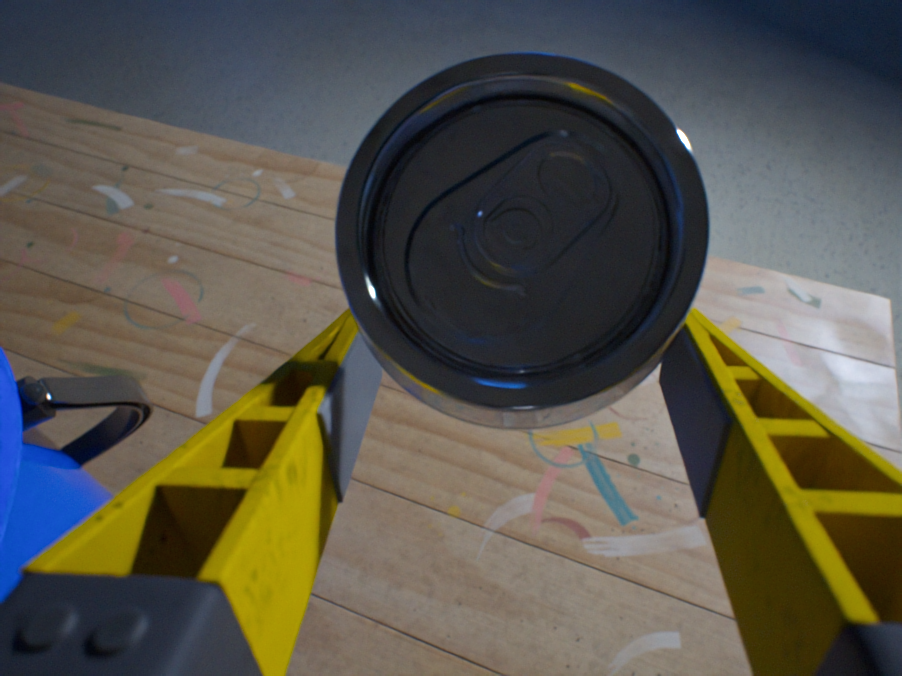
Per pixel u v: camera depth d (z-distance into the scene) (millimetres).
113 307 569
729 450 80
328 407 89
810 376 515
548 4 2589
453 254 96
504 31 2445
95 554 66
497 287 94
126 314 564
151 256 611
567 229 93
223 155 714
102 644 53
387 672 381
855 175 1861
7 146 727
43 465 242
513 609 403
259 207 656
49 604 57
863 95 2132
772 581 66
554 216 93
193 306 569
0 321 560
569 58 93
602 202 93
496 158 96
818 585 57
